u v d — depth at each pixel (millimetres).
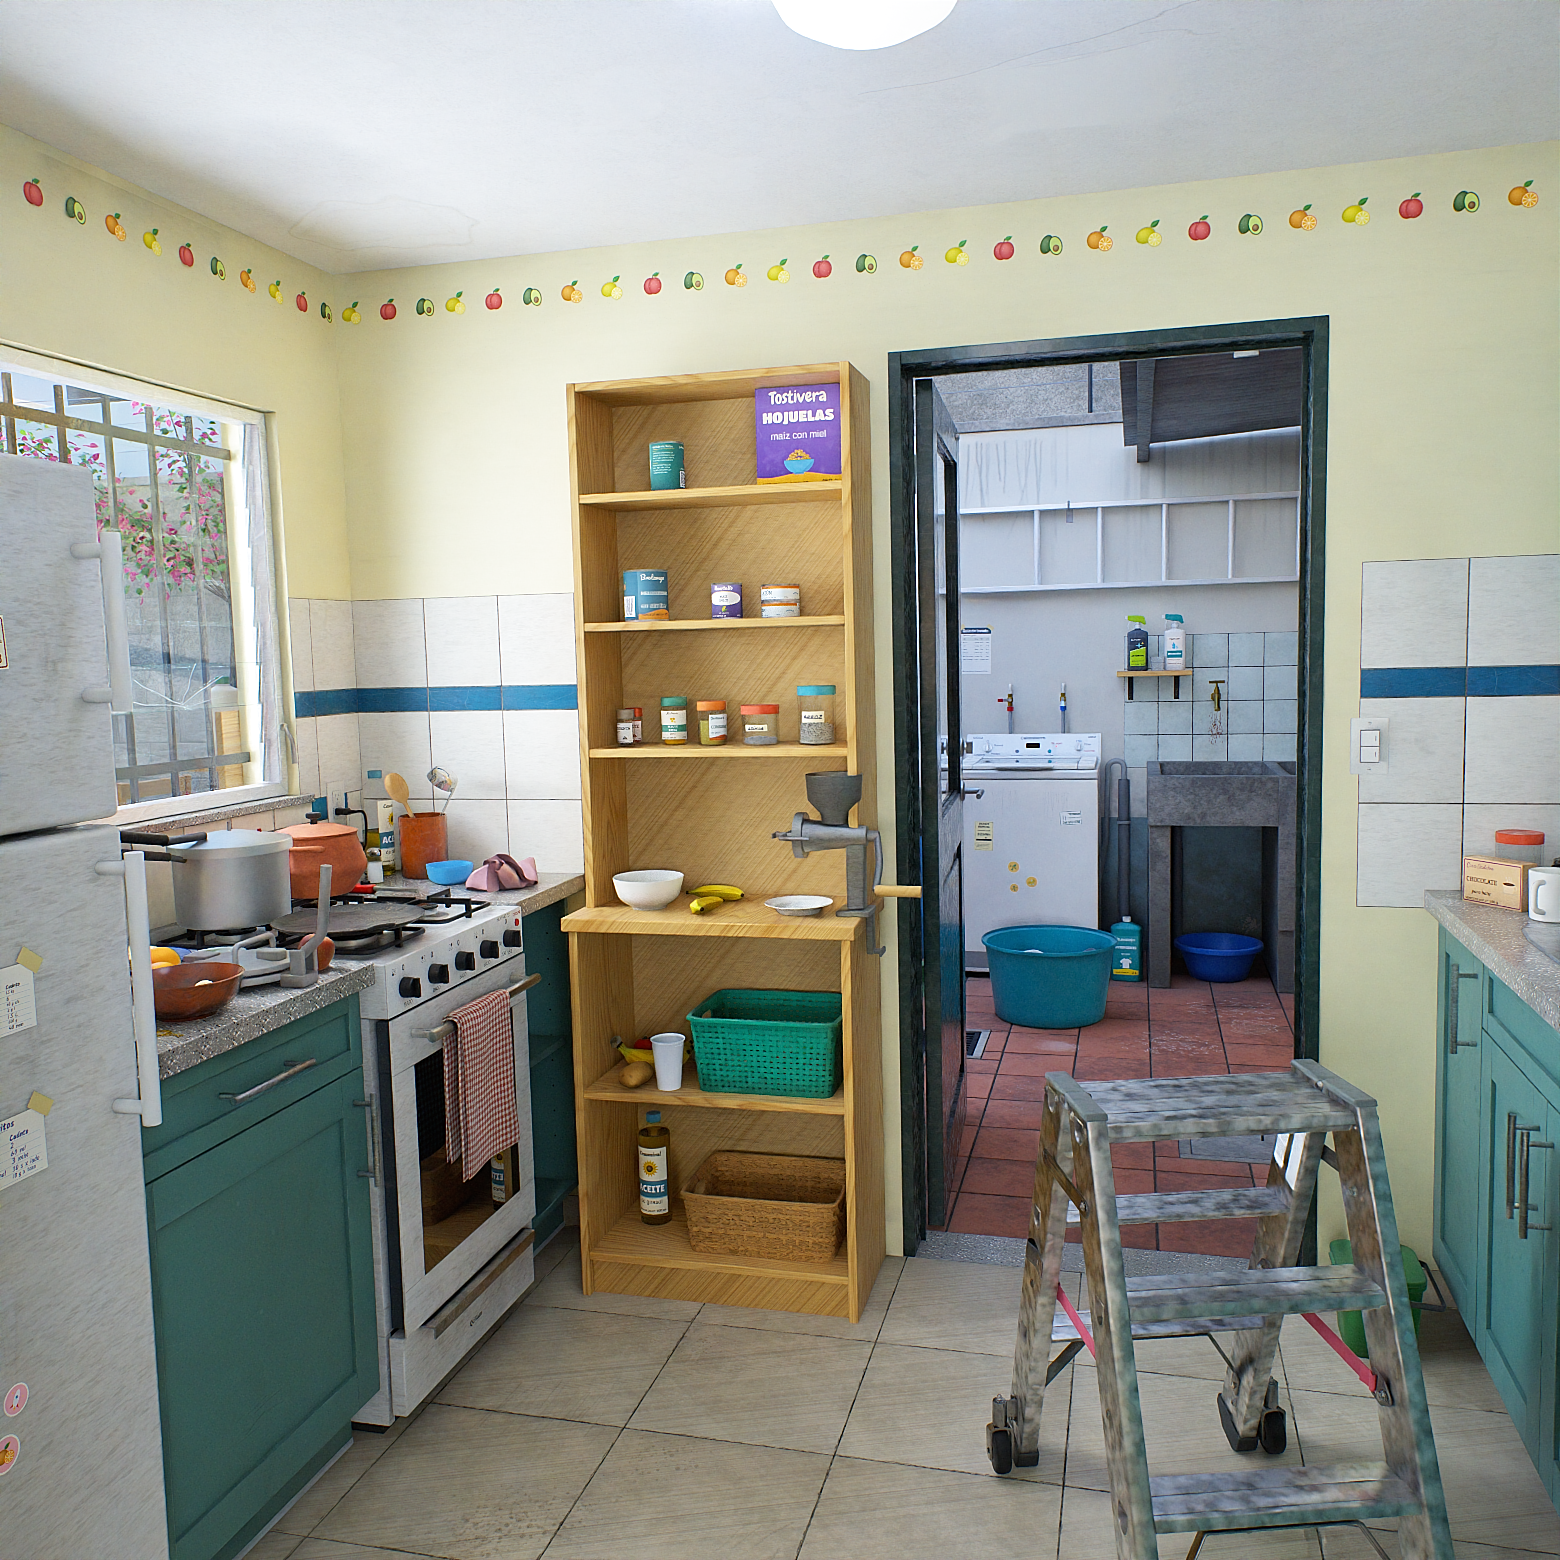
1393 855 2825
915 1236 3185
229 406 2981
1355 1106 1924
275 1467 2164
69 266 2500
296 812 3157
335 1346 2337
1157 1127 1904
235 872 2521
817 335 3024
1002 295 2914
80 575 1633
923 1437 2460
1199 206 2797
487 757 3332
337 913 2651
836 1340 2809
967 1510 2252
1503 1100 2351
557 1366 2736
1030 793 5659
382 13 1983
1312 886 2871
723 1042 2931
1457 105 2439
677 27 2047
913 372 3066
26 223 2405
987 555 6255
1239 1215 2183
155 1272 1898
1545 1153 2086
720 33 2071
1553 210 2638
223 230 2918
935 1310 2924
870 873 3010
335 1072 2320
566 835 3300
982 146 2566
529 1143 2952
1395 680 2790
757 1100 2895
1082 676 6200
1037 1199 2168
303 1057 2244
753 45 2114
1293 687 5973
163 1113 1923
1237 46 2167
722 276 3065
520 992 2775
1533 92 2392
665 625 2941
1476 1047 2501
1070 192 2842
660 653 3181
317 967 2248
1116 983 5662
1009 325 2916
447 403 3267
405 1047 2451
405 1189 2452
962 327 2942
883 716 3072
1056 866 5662
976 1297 2978
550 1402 2606
